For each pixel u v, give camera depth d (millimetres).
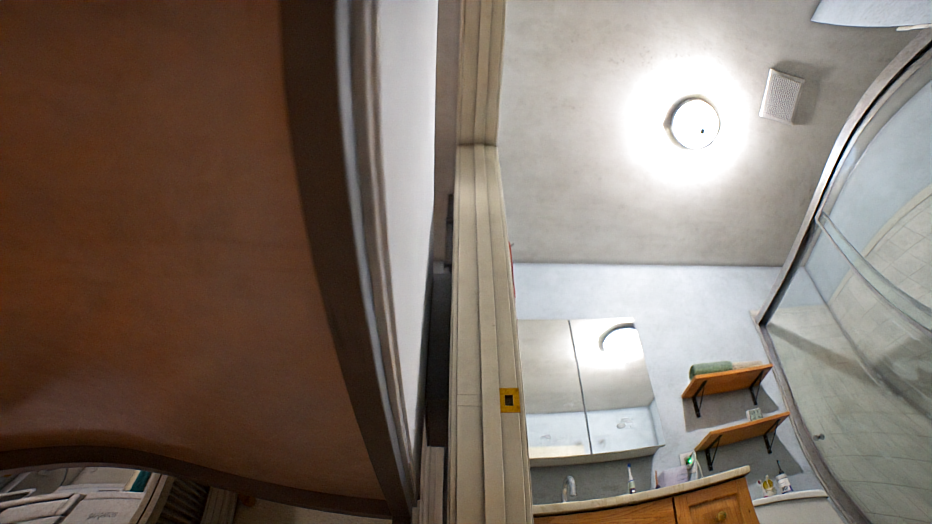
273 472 851
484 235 1292
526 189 2337
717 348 2195
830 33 1644
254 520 1428
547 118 2079
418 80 700
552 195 2362
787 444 1678
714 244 2592
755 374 1896
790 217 2445
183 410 689
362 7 289
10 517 1515
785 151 2126
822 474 1529
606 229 2510
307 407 637
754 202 2377
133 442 851
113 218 399
